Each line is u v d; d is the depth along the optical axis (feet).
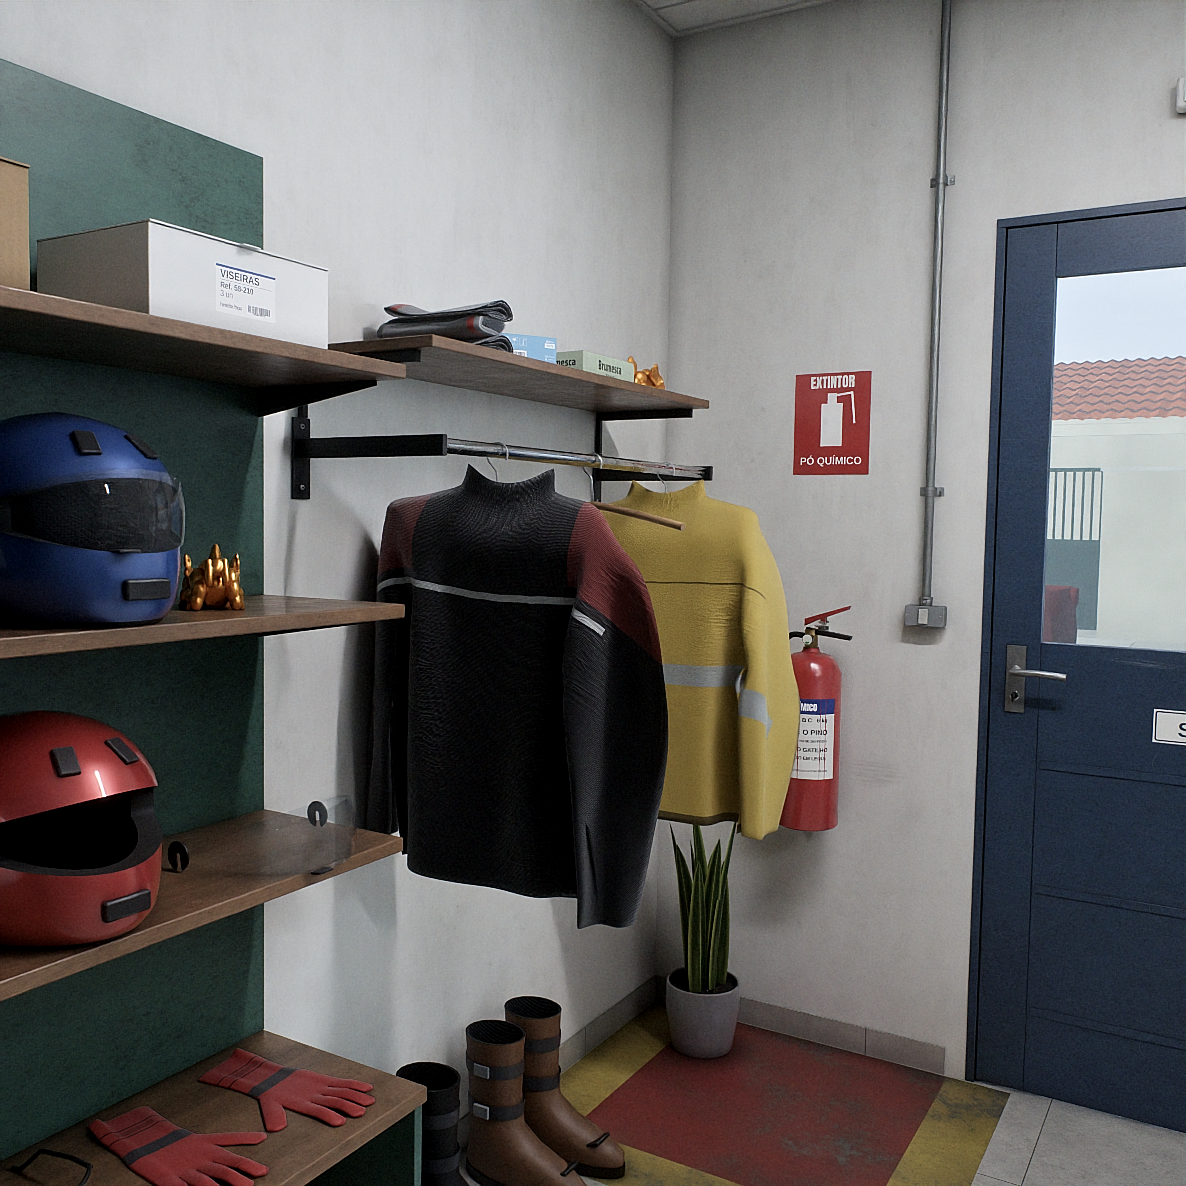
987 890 8.942
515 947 8.468
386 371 5.368
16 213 3.887
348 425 6.668
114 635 4.146
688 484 10.143
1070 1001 8.660
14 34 4.802
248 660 5.996
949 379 8.925
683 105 10.009
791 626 9.695
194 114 5.620
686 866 9.435
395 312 6.667
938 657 9.062
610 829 5.944
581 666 5.794
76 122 4.998
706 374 10.006
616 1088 8.862
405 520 6.523
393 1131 5.677
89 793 4.109
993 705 8.858
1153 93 8.103
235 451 5.857
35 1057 5.028
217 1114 5.325
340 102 6.492
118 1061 5.405
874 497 9.275
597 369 7.777
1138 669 8.317
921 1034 9.264
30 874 4.005
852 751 9.463
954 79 8.807
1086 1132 8.330
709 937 9.471
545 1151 7.439
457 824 6.352
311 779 6.533
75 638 4.009
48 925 4.039
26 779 4.051
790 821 9.136
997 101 8.651
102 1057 5.327
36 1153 4.790
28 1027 4.992
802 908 9.754
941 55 8.759
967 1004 9.061
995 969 8.936
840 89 9.276
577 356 7.634
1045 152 8.490
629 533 8.117
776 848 9.854
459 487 6.447
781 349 9.635
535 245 8.281
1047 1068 8.768
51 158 4.903
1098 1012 8.560
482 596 6.233
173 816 5.620
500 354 6.275
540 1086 7.839
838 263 9.347
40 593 4.042
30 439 4.100
